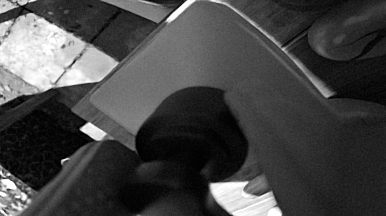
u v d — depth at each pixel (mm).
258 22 253
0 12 1226
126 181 55
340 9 182
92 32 1132
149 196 52
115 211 58
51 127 1482
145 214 58
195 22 71
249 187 370
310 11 221
